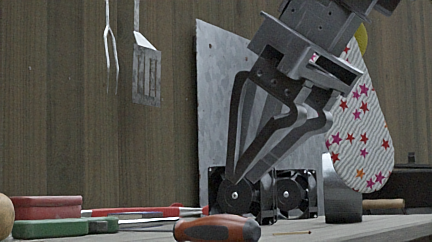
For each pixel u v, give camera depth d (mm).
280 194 1190
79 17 1261
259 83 497
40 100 1158
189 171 1558
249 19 1878
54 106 1198
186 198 1542
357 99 774
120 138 1357
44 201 938
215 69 1644
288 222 1056
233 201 973
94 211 1102
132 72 1400
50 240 725
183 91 1566
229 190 978
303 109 496
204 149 1571
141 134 1405
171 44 1525
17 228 738
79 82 1248
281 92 489
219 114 1645
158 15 1499
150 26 1476
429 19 3963
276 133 498
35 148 1141
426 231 966
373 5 485
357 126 769
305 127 552
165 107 1491
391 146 782
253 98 517
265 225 971
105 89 1317
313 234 717
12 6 1128
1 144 1073
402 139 3214
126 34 1395
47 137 1180
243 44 1784
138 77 1412
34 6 1164
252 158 509
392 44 3182
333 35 509
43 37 1174
